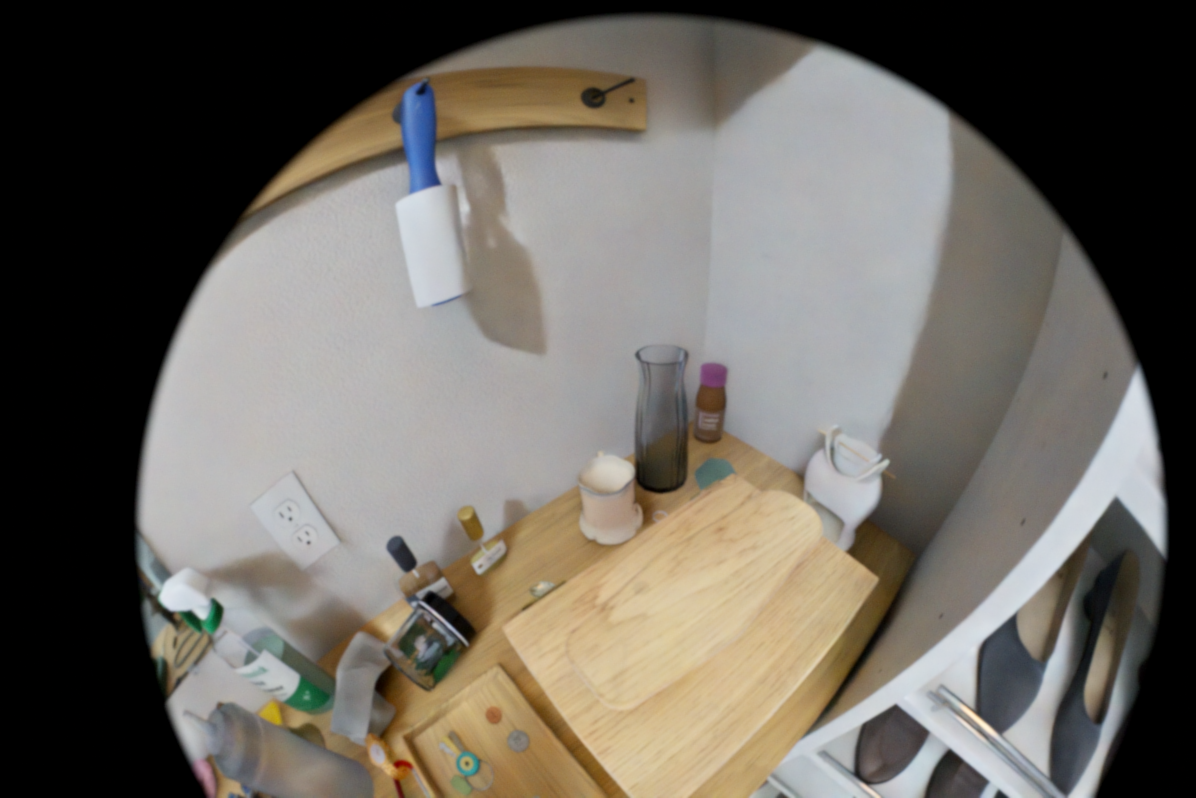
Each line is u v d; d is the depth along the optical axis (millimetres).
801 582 313
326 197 139
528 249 325
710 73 240
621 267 419
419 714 345
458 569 479
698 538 289
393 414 332
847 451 446
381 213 193
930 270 282
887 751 346
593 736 233
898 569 472
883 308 361
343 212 164
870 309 376
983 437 341
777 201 363
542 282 364
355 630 422
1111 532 210
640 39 161
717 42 187
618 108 234
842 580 313
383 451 345
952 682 222
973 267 236
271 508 258
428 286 222
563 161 269
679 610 249
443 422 384
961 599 184
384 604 445
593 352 478
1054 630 193
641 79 209
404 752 312
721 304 546
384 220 200
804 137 265
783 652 272
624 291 447
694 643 233
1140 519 55
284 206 111
